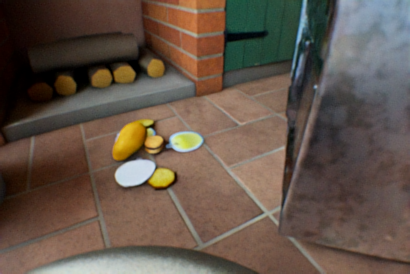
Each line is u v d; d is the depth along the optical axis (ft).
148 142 1.968
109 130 2.308
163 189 1.665
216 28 2.567
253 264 1.229
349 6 0.625
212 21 2.504
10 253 1.241
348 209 0.998
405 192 0.864
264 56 3.094
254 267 1.215
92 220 1.466
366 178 0.892
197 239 1.364
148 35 3.950
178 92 2.777
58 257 1.245
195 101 2.814
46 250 1.275
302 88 1.790
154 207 1.546
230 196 1.617
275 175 1.781
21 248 1.273
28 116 2.224
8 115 2.252
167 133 2.258
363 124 0.789
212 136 2.210
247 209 1.527
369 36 0.647
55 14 3.374
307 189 1.013
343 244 1.119
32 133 2.217
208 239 1.356
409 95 0.688
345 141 0.844
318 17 1.437
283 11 2.884
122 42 2.764
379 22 0.618
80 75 3.125
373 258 1.214
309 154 0.921
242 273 0.458
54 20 3.408
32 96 2.418
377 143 0.806
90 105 2.387
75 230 1.395
